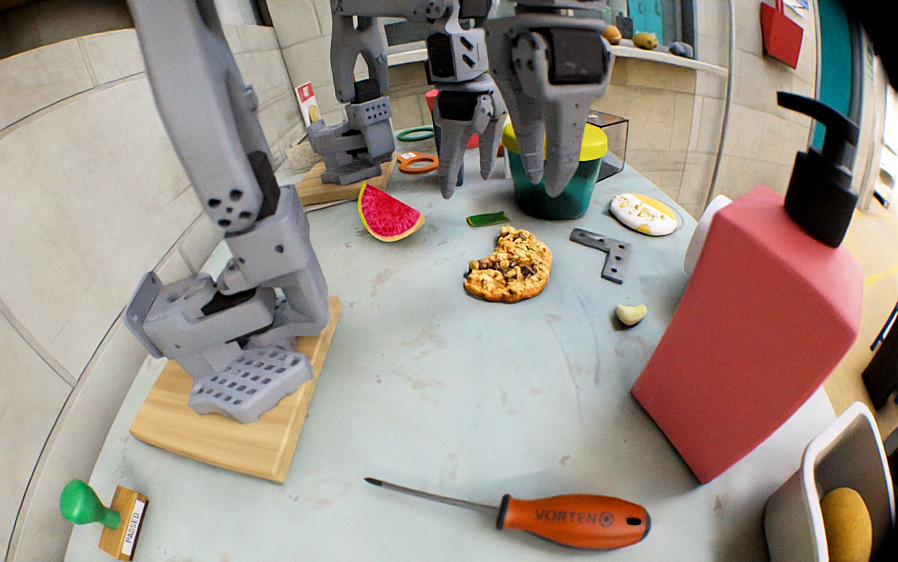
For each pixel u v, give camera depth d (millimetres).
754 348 74
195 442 185
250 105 140
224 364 205
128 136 290
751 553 65
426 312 254
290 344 214
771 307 63
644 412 152
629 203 279
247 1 650
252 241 144
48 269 199
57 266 209
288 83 791
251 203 125
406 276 291
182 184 393
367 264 317
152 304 183
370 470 173
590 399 170
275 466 166
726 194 850
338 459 182
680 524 101
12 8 104
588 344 197
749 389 78
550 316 222
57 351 203
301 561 140
